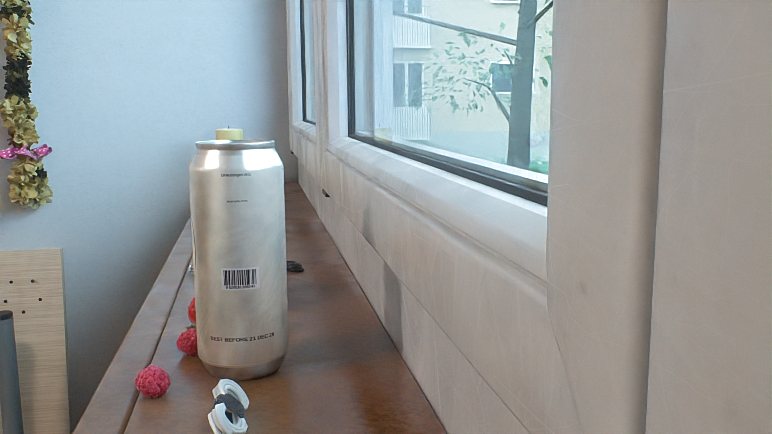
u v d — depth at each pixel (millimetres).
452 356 415
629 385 175
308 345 583
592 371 192
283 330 520
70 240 1730
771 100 122
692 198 145
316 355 560
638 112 165
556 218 211
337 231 978
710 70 138
